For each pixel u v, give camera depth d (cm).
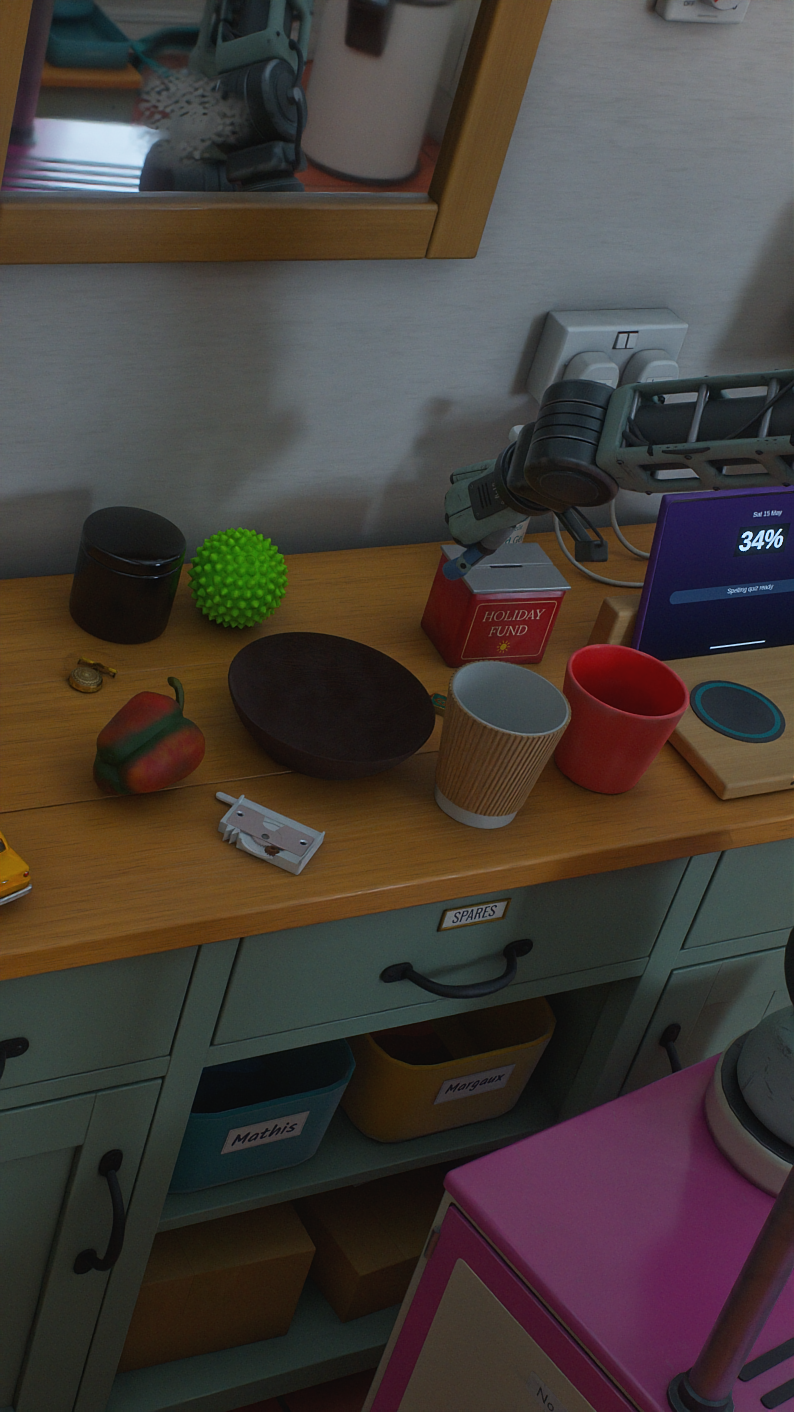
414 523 236.4
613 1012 227.3
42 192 191.0
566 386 192.2
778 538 227.1
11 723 196.3
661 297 233.7
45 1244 204.7
